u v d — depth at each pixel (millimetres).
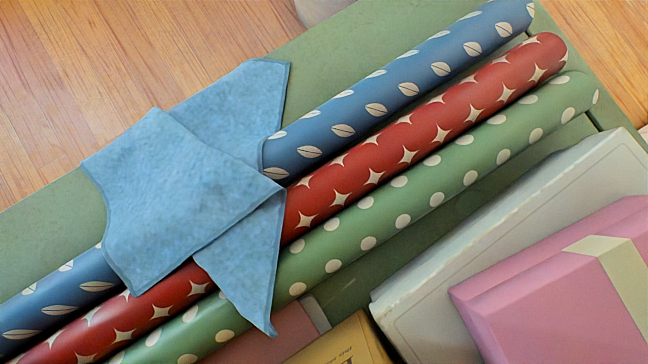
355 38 286
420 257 253
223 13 491
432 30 287
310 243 229
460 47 242
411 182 232
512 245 201
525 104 242
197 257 216
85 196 270
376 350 172
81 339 217
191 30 488
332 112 236
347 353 188
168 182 234
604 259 147
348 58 284
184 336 218
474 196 270
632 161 207
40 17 490
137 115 473
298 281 223
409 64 240
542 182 214
